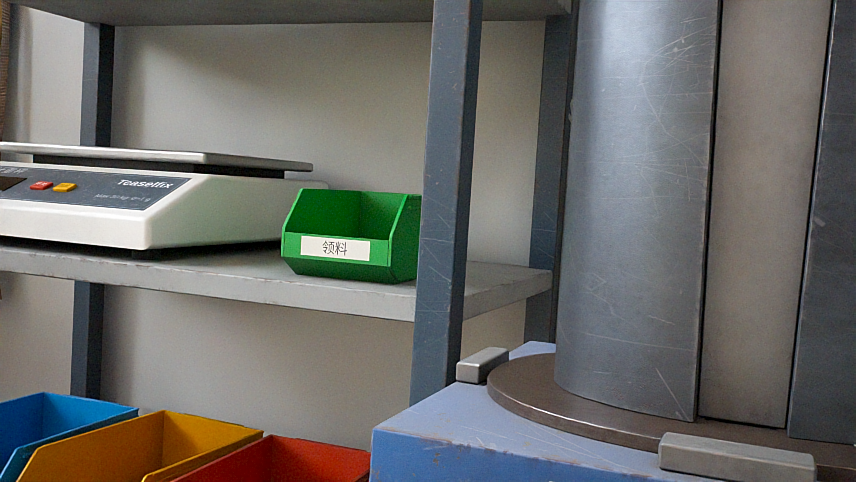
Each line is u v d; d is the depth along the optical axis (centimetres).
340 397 109.1
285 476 98.6
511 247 100.2
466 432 32.4
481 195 101.4
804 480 27.5
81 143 118.1
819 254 31.7
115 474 99.8
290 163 100.0
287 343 111.8
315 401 110.5
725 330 34.1
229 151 114.2
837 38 31.2
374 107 106.2
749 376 33.8
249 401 114.2
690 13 33.2
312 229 76.8
